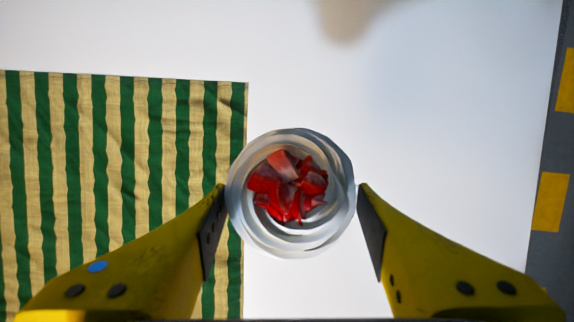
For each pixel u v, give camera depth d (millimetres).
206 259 120
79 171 363
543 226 1283
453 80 367
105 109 356
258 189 136
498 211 388
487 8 359
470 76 367
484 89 369
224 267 383
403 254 98
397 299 99
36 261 374
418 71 364
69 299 79
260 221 135
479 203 386
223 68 356
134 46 350
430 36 360
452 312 77
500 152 379
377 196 139
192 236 109
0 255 372
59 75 350
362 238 386
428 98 368
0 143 357
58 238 372
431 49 362
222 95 359
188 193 371
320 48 358
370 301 396
